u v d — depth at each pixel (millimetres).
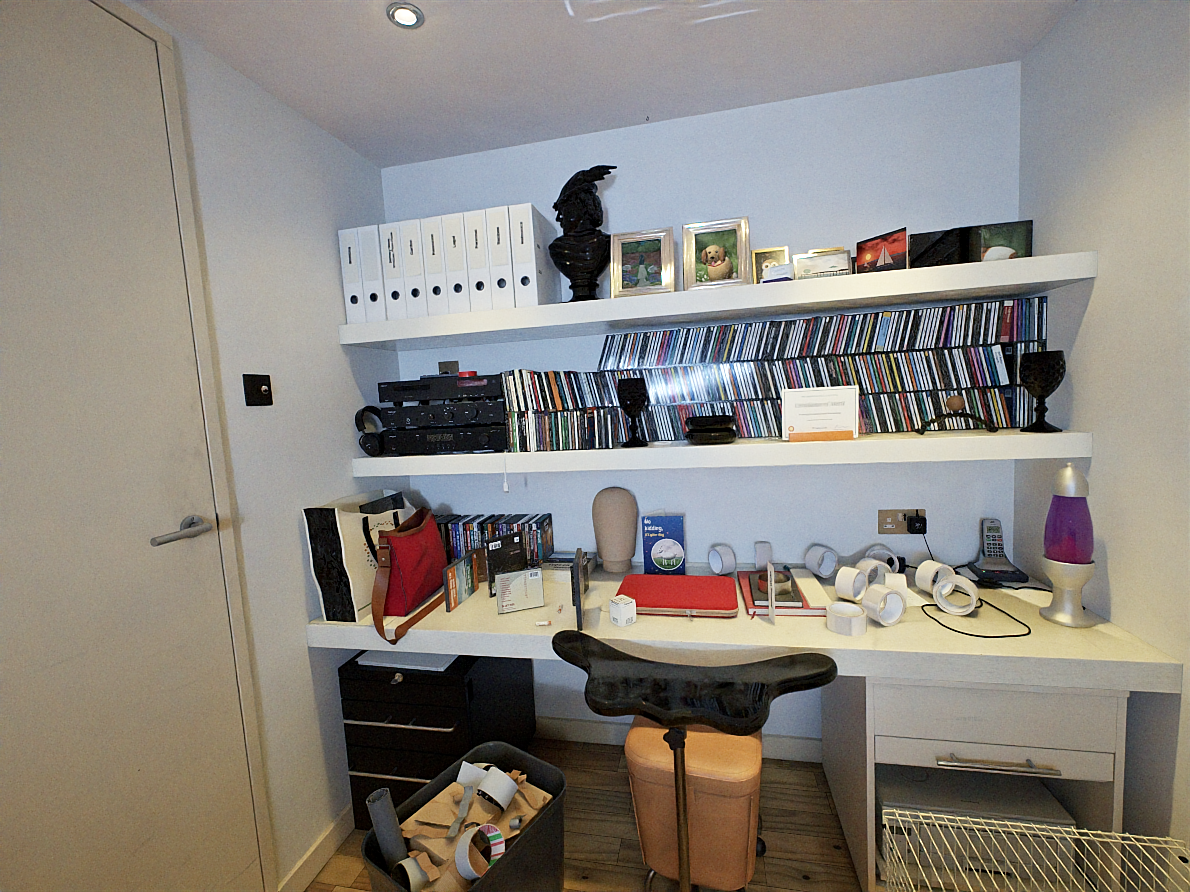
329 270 1682
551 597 1623
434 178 1937
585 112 1669
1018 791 1324
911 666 1184
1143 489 1154
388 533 1518
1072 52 1318
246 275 1373
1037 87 1457
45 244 943
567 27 1281
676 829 1232
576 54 1384
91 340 1008
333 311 1693
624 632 1356
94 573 998
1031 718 1188
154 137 1140
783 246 1711
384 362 1953
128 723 1046
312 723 1538
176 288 1176
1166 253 1075
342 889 1469
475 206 1915
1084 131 1288
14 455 890
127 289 1075
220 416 1284
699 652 1284
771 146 1687
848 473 1740
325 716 1590
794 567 1764
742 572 1684
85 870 966
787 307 1471
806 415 1471
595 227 1662
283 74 1396
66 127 981
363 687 1546
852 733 1400
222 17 1185
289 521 1483
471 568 1686
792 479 1780
